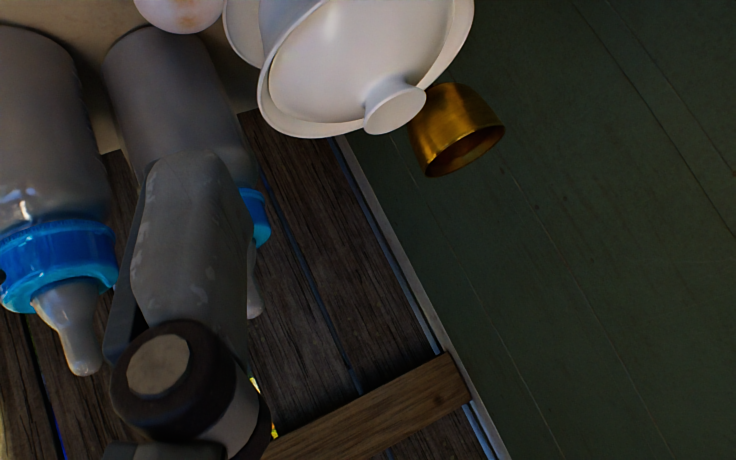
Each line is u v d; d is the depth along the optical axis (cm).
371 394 72.4
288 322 77.8
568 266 44.8
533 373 57.0
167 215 6.2
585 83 35.6
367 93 19.0
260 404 5.4
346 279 82.4
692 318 33.8
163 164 7.0
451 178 58.1
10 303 15.1
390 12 16.9
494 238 54.3
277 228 83.4
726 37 25.4
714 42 26.0
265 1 18.6
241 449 5.0
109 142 26.6
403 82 18.9
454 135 24.4
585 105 36.4
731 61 25.6
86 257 15.5
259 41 22.5
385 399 72.6
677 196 31.8
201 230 6.0
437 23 18.7
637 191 34.8
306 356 76.4
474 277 61.7
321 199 87.1
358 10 16.4
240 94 28.3
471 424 79.9
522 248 50.3
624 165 35.1
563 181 41.5
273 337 76.5
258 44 22.5
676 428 38.6
